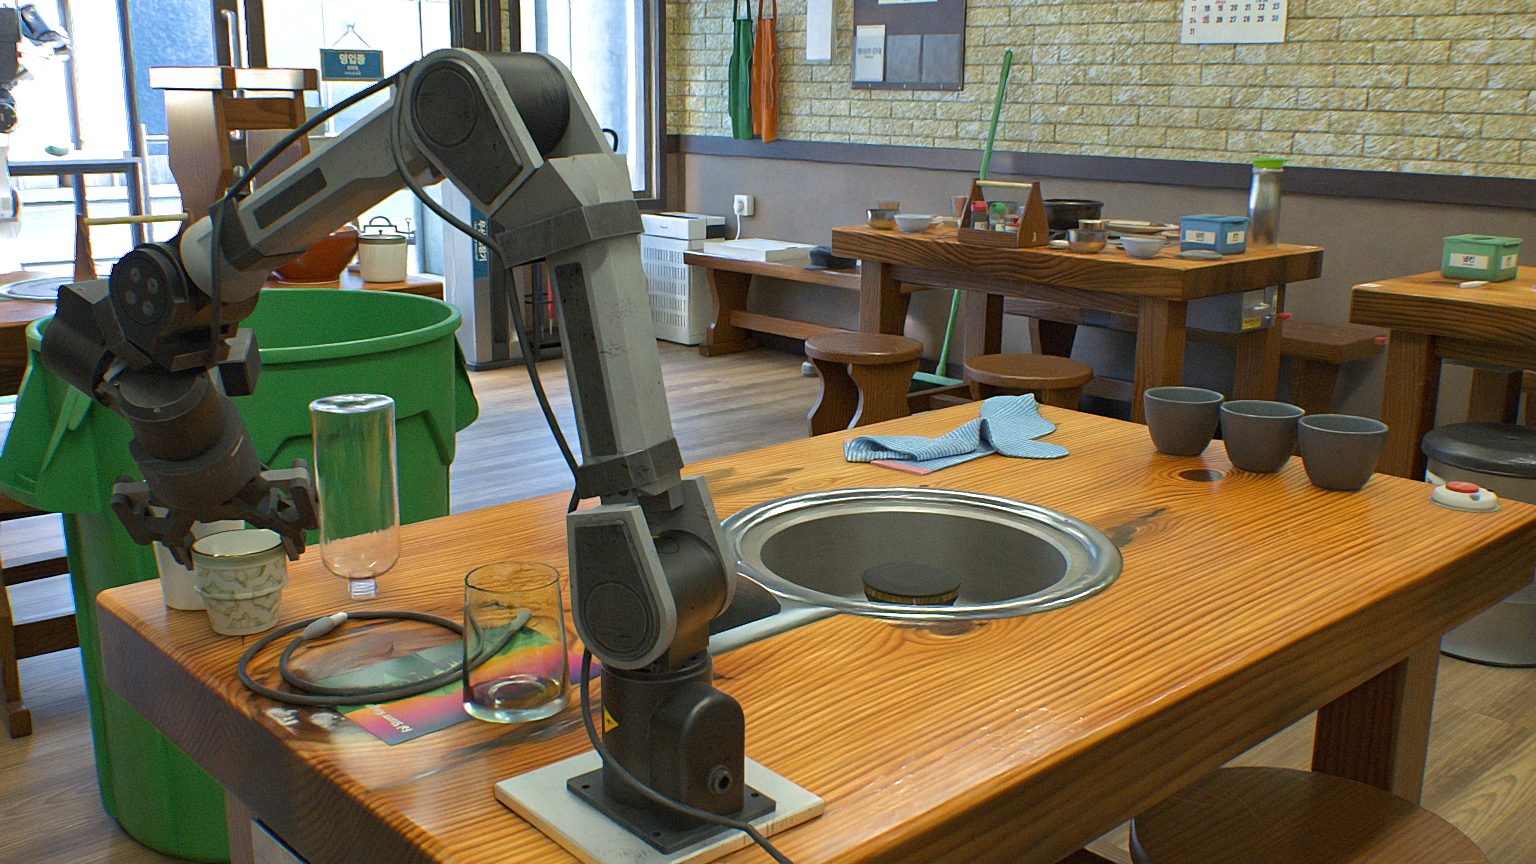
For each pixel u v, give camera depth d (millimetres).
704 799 790
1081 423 1824
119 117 6758
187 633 1098
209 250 874
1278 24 4400
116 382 934
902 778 882
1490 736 2598
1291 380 4238
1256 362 3968
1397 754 1482
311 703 972
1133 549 1327
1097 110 4932
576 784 838
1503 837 2244
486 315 5759
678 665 797
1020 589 1416
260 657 1054
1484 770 2467
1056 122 5065
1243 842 1361
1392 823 1399
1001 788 882
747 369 5871
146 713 1132
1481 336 2969
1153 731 999
